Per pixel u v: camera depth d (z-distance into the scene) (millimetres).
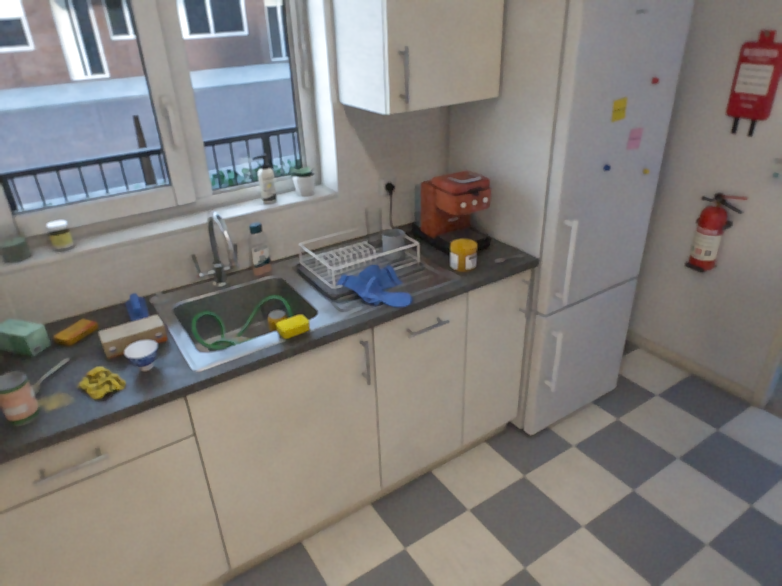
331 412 1835
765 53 2192
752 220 2442
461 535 2091
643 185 2210
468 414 2264
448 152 2429
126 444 1468
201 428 1579
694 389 2792
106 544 1553
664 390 2794
